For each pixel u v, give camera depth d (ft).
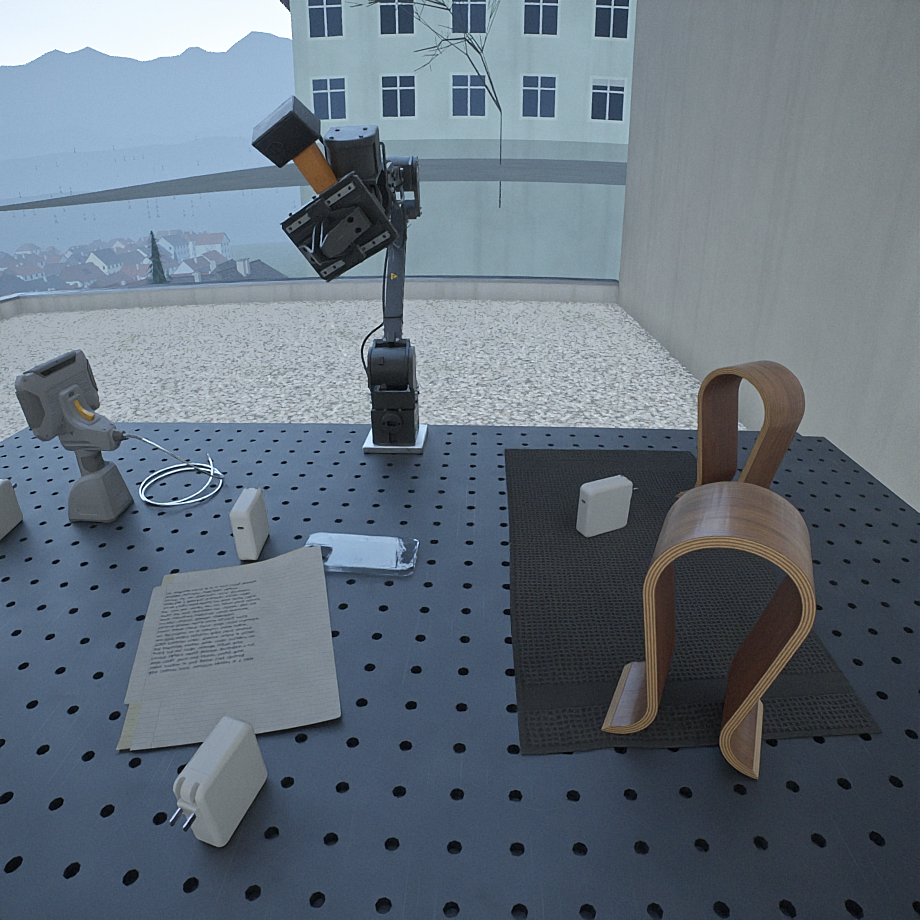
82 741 1.626
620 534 2.760
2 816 1.389
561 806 1.489
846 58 7.207
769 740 1.665
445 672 1.975
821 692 1.794
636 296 20.061
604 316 20.813
